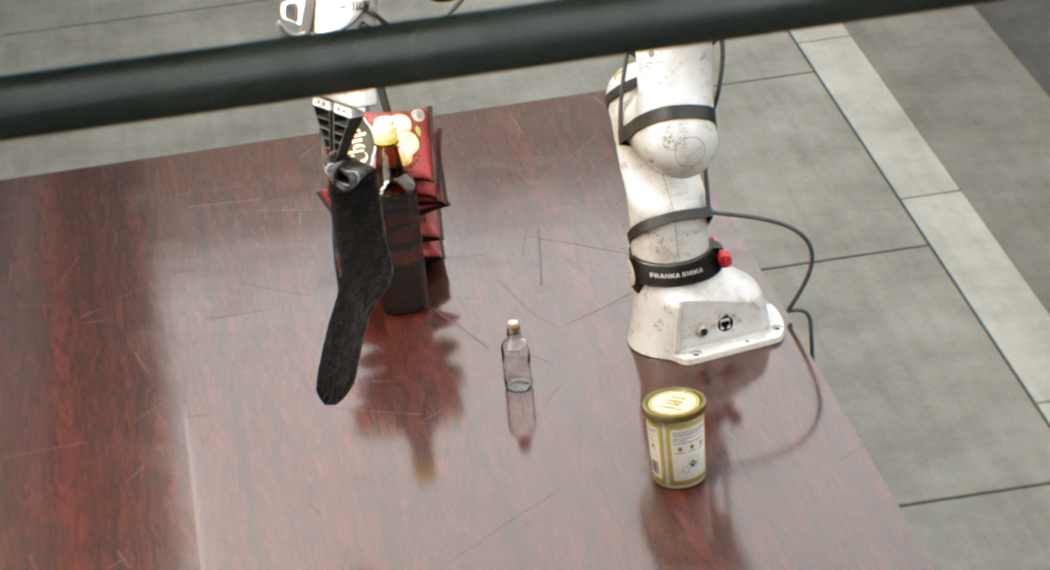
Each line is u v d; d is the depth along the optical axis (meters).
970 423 5.781
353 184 3.792
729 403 4.134
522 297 4.490
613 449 4.047
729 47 7.641
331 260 4.667
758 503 3.884
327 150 3.827
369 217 3.875
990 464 5.634
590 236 4.662
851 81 7.366
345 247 3.882
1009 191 6.715
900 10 0.905
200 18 8.176
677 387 3.952
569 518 3.892
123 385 4.347
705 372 4.222
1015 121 7.061
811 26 0.904
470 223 4.745
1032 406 5.819
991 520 5.453
